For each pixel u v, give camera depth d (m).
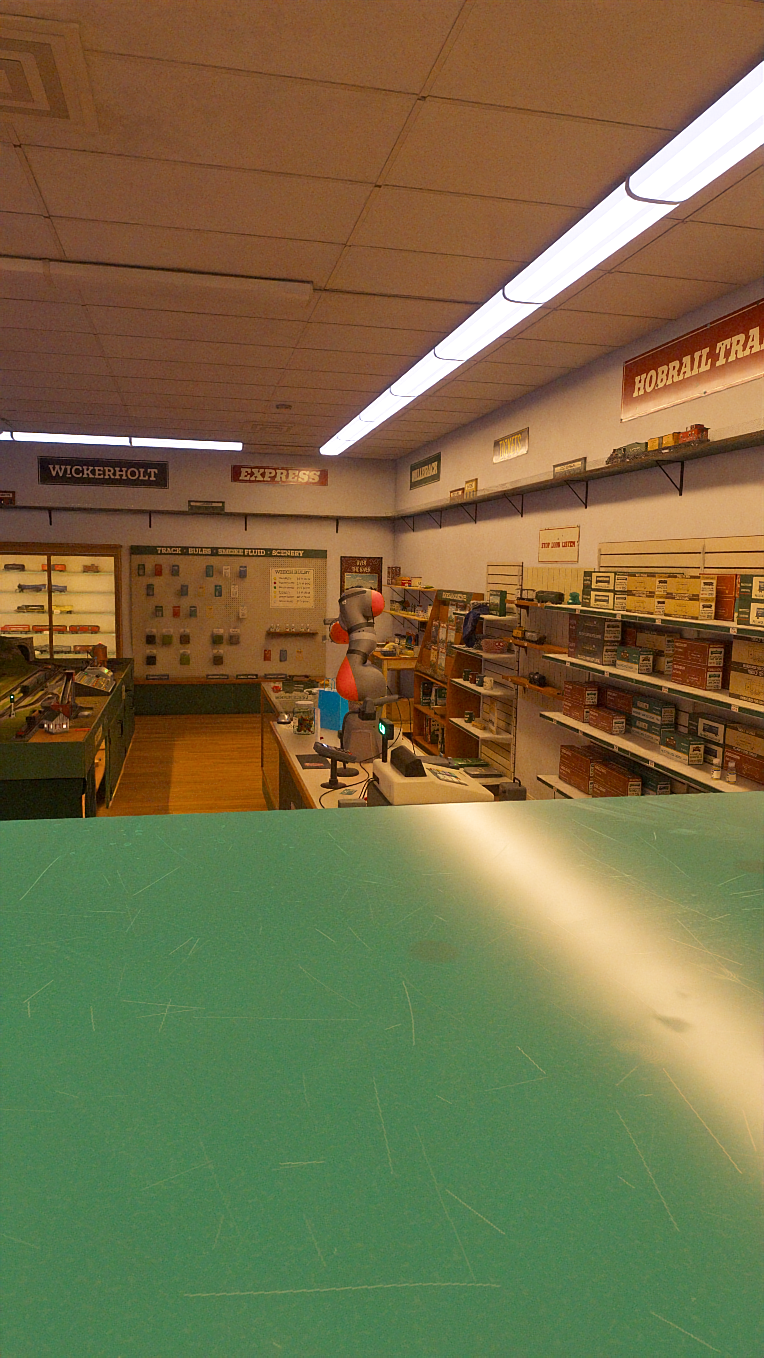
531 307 4.259
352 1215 0.119
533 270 3.801
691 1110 0.144
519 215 3.338
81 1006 0.174
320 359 5.753
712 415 4.351
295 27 2.189
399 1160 0.131
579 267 3.678
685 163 2.717
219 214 3.386
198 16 2.151
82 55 2.306
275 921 0.218
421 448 9.830
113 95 2.527
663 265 3.847
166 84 2.464
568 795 5.205
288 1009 0.175
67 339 5.349
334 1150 0.133
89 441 9.376
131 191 3.187
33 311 4.756
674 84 2.410
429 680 8.982
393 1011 0.175
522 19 2.138
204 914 0.221
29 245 3.754
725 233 3.466
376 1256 0.112
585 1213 0.120
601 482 5.537
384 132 2.717
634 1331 0.102
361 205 3.276
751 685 3.658
